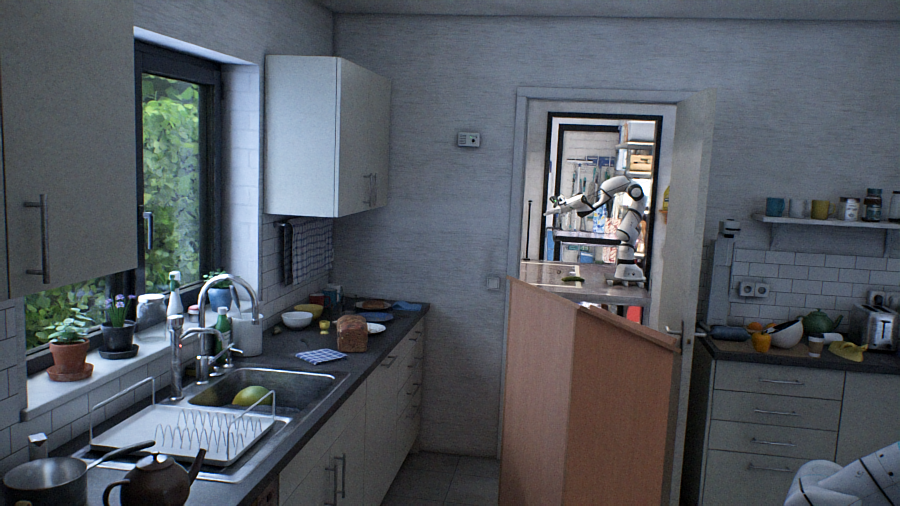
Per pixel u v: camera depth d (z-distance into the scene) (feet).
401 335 11.106
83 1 4.754
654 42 12.302
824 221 11.561
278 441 6.765
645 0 10.959
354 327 9.834
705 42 12.174
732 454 11.070
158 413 7.312
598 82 12.533
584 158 30.493
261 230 10.557
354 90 10.807
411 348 12.447
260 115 10.265
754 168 12.311
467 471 13.104
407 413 12.473
